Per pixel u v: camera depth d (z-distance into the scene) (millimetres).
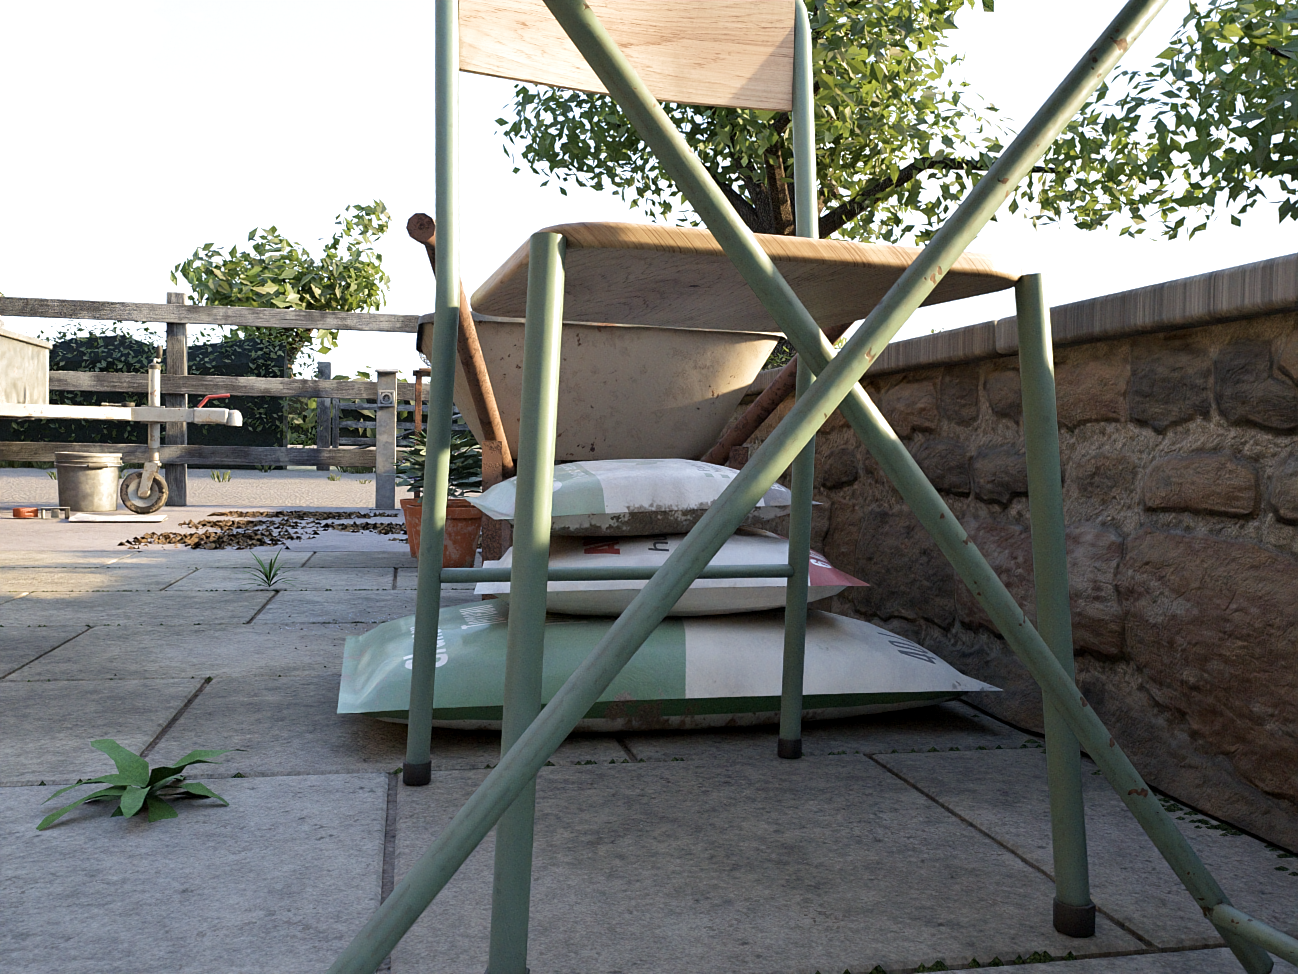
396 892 518
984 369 1475
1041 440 758
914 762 1176
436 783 1067
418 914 517
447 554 2881
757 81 1129
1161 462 1115
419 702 1047
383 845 904
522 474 649
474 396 1606
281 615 2106
